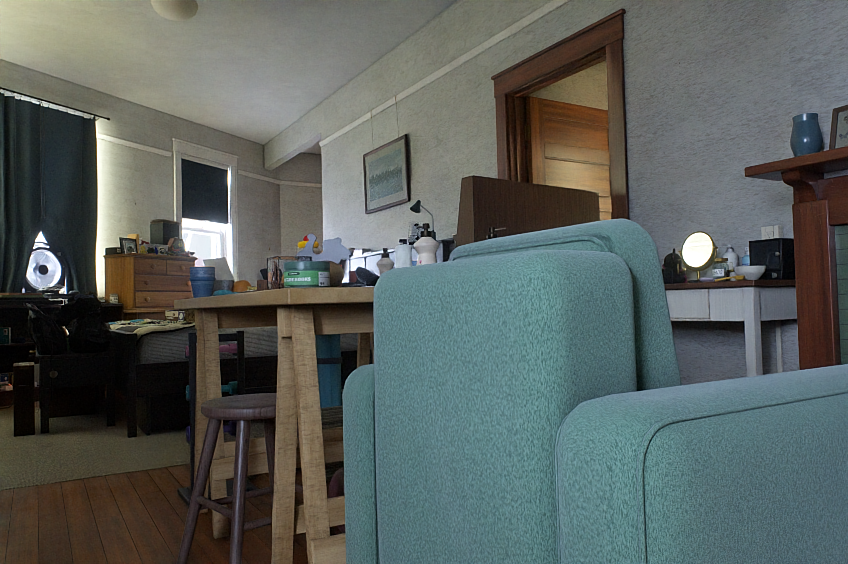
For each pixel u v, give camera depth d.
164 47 5.438
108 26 5.013
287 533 1.511
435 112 5.006
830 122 2.219
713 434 0.635
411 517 0.938
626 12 3.389
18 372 3.784
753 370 2.362
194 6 4.354
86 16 4.834
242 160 8.347
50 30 5.056
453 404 0.841
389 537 0.993
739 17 2.847
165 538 2.021
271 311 2.262
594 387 0.720
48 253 5.819
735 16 2.863
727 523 0.627
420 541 0.912
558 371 0.700
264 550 1.899
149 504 2.383
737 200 2.860
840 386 0.783
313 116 7.189
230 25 5.051
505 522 0.741
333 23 5.063
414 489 0.932
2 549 1.962
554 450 0.700
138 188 6.849
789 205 2.663
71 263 5.970
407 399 0.940
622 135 3.391
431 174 5.061
